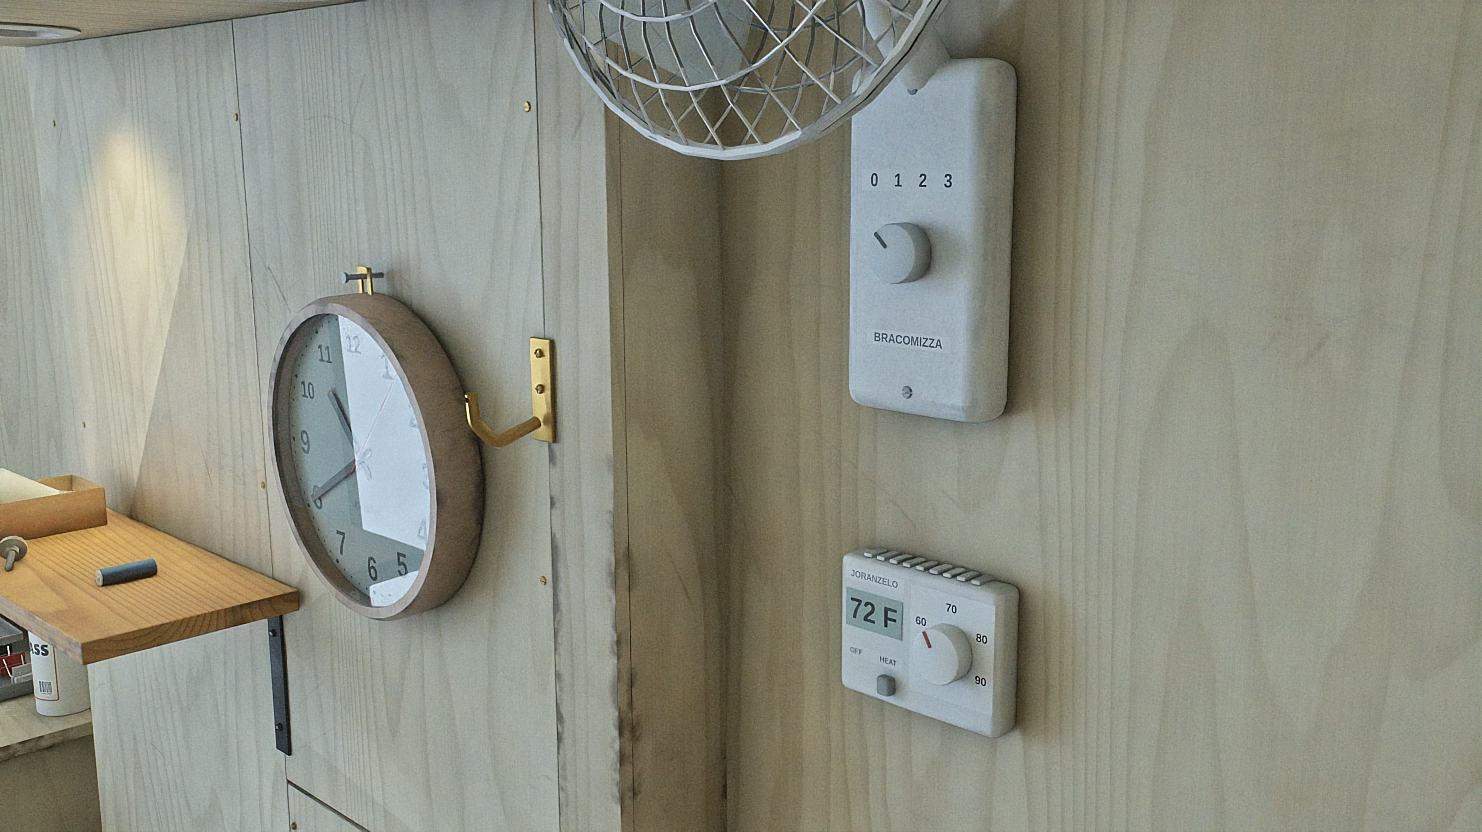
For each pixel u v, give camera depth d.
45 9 1.088
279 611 1.189
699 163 0.906
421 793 1.112
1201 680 0.726
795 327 0.894
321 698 1.211
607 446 0.886
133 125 1.318
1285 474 0.679
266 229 1.164
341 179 1.069
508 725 1.010
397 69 0.994
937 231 0.763
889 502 0.859
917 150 0.765
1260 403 0.683
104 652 1.087
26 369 1.904
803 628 0.926
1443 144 0.610
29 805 1.695
